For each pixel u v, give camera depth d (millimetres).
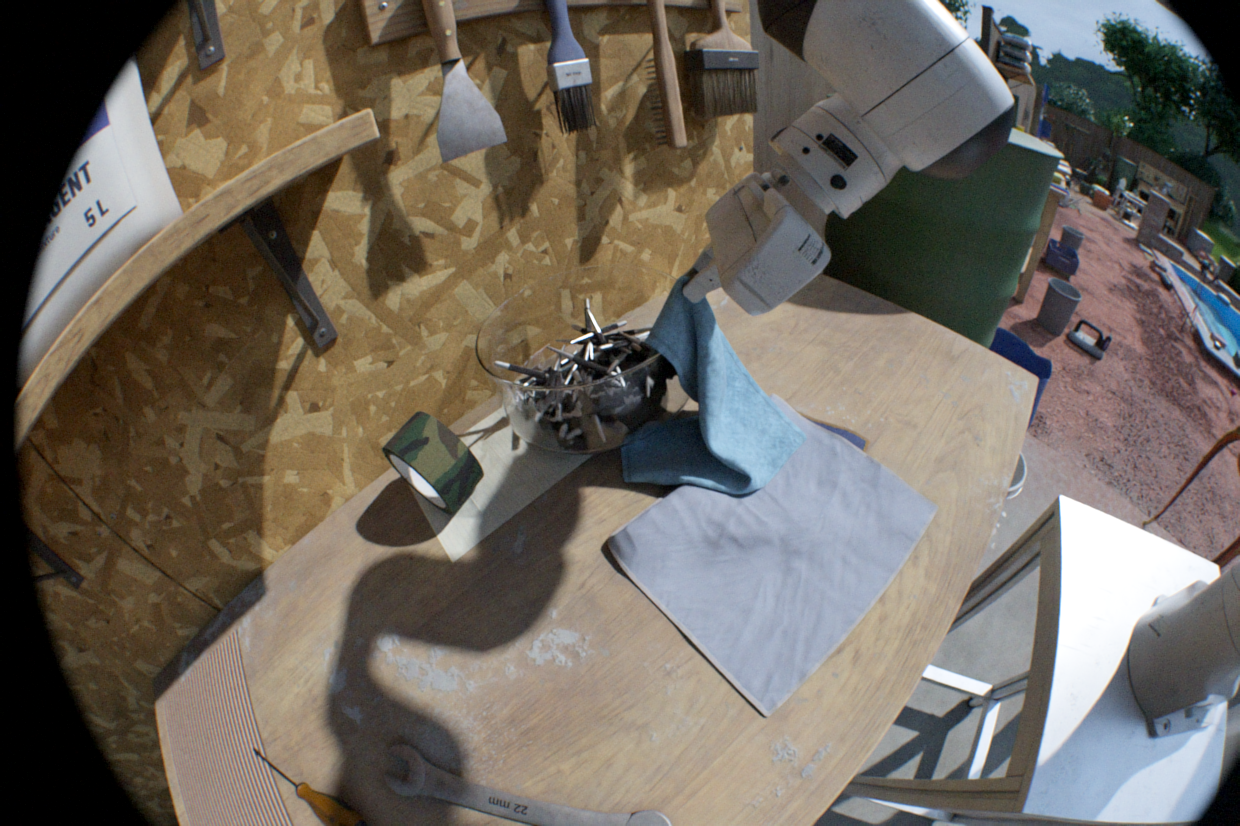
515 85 373
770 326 645
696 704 306
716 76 500
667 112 476
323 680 308
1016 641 970
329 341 374
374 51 243
